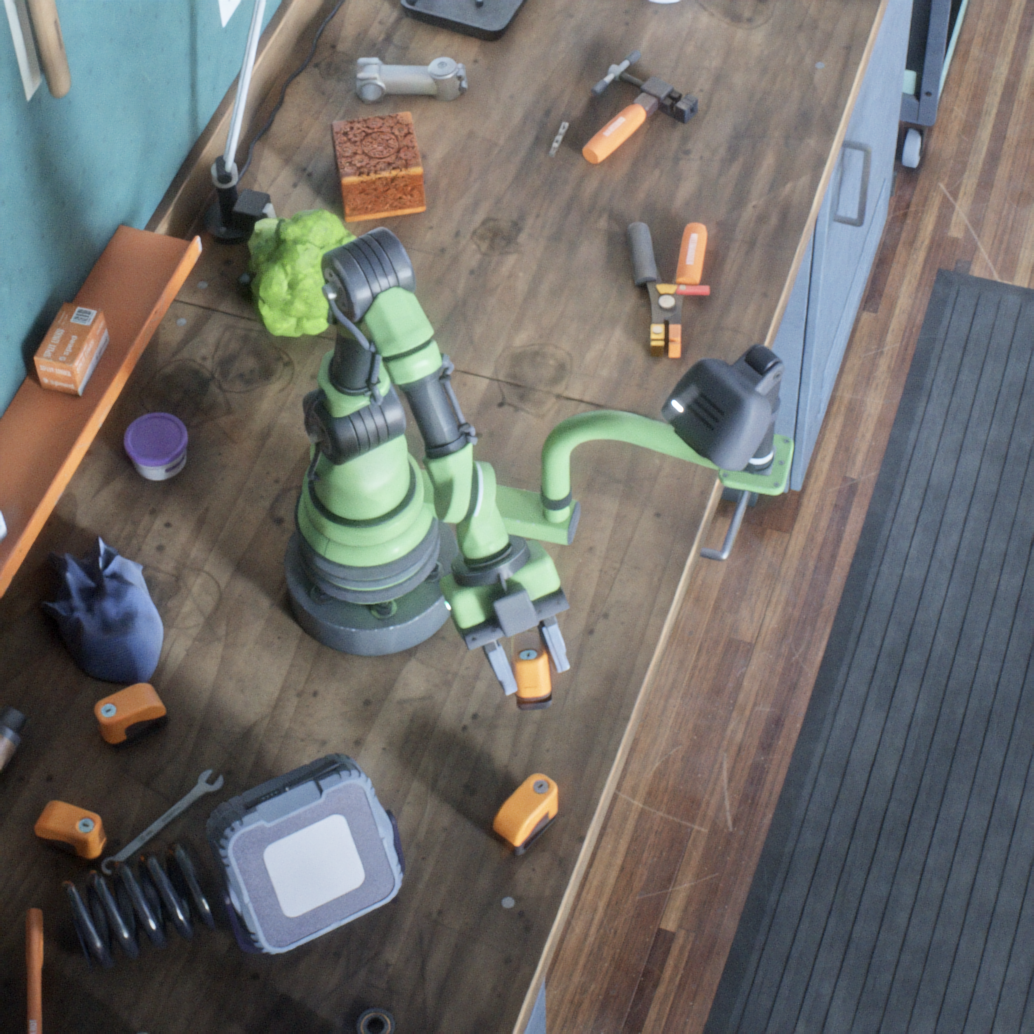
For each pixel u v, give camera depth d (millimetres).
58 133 2423
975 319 3754
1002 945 2988
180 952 2143
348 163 2764
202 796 2259
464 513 1993
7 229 2359
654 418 2544
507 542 2028
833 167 2838
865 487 3547
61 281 2507
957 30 3963
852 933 3024
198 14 2704
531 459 2518
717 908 3077
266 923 2075
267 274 2595
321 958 2126
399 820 2223
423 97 2931
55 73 2300
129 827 2243
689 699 3314
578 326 2644
